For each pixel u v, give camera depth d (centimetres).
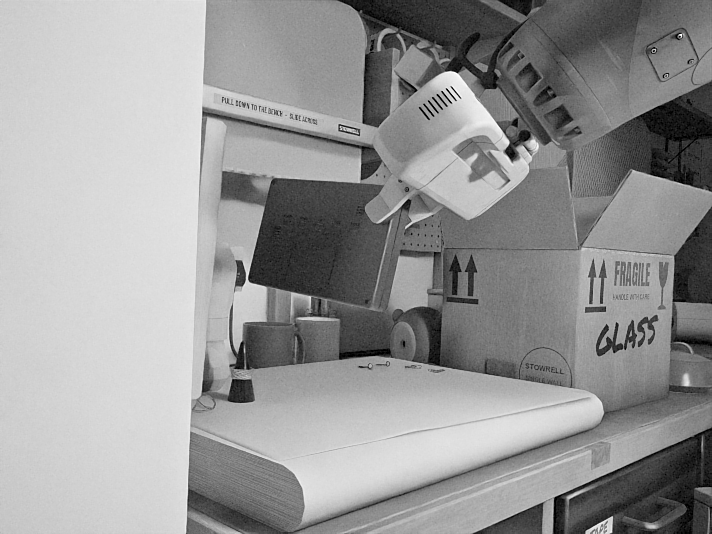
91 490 43.6
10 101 39.4
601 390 94.6
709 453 105.3
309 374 89.1
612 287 96.0
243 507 52.6
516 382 89.4
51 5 40.9
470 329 102.3
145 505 46.3
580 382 90.5
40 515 41.3
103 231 43.6
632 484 84.4
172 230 47.2
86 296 43.0
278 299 133.9
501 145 48.0
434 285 172.5
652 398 106.2
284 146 104.1
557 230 91.0
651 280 104.7
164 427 47.2
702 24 43.2
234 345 130.3
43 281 41.0
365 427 61.4
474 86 183.9
